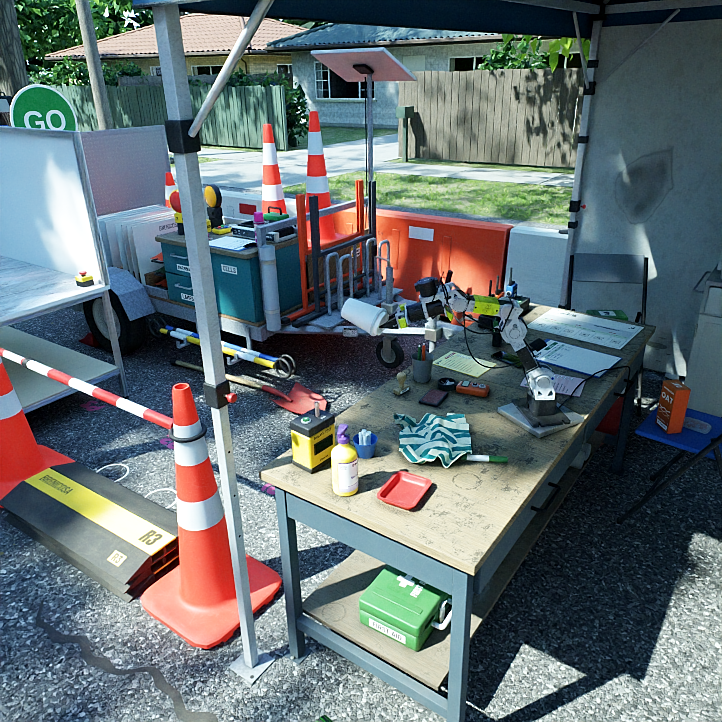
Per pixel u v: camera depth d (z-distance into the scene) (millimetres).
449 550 1524
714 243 3538
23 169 3695
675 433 2571
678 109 3420
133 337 4317
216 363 1654
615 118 3610
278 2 1638
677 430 2566
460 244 4711
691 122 3402
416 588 2028
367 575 2223
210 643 2172
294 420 1811
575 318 2897
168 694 2041
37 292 3499
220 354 1658
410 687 1842
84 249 3628
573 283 4085
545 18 3009
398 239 5009
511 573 2219
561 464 2007
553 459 1868
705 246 3572
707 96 3321
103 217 4571
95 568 2489
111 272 4315
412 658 1910
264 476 1838
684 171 3500
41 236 3847
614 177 3721
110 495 2788
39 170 3603
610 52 3512
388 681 1893
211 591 2273
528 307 3028
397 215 4976
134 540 2509
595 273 3681
